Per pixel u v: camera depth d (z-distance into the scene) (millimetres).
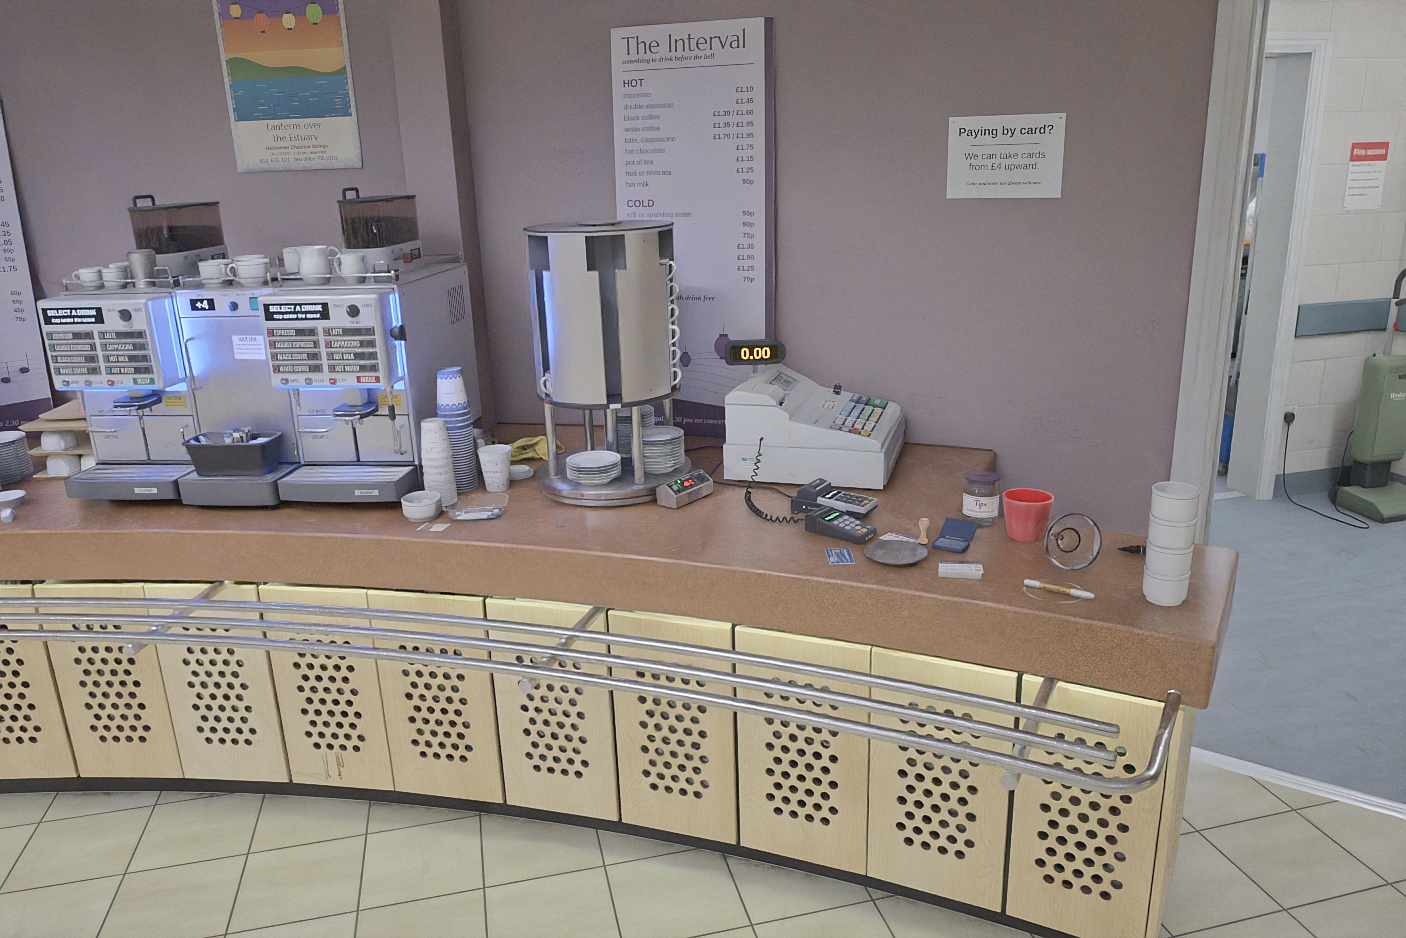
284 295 2467
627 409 2848
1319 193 4565
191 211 3298
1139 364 2672
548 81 3031
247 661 2665
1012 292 2768
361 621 2574
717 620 2221
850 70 2772
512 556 2342
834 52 2773
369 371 2480
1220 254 2495
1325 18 4331
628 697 2440
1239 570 4164
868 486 2593
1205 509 2736
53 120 3215
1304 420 4898
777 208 2951
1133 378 2688
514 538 2372
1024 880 2160
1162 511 1869
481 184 3167
